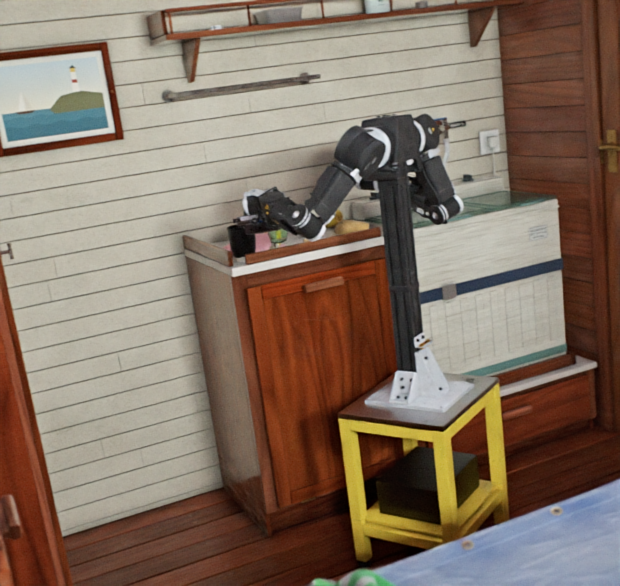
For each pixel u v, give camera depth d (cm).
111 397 288.8
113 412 290.0
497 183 321.1
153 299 288.8
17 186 265.1
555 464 295.6
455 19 316.5
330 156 305.8
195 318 295.3
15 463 215.9
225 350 270.4
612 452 298.8
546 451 306.1
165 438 299.2
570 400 307.4
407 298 233.5
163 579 256.7
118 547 278.7
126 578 259.8
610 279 299.2
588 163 295.0
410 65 312.3
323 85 300.0
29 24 258.4
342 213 311.7
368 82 306.8
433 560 115.7
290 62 293.7
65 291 276.5
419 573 113.8
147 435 296.3
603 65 280.8
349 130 211.6
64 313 277.7
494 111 330.3
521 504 272.3
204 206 291.1
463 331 289.9
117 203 278.3
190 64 273.8
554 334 306.1
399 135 220.1
